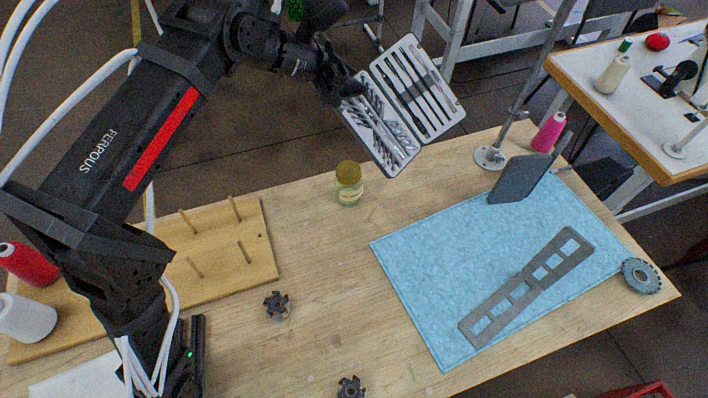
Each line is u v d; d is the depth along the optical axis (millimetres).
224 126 2055
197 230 778
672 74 1125
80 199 286
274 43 454
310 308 712
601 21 2172
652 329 1499
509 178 767
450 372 656
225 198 1792
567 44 2576
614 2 1681
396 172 585
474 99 2235
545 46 667
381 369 656
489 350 678
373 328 694
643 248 1703
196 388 595
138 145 312
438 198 862
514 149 954
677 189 1898
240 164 1910
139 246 323
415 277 748
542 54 679
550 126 877
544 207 852
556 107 1385
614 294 744
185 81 340
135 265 331
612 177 1797
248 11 389
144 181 332
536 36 2083
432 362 664
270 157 1941
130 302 366
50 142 1957
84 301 644
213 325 689
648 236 1739
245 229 783
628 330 1494
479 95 2257
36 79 2226
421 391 638
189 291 706
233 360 657
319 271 754
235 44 382
